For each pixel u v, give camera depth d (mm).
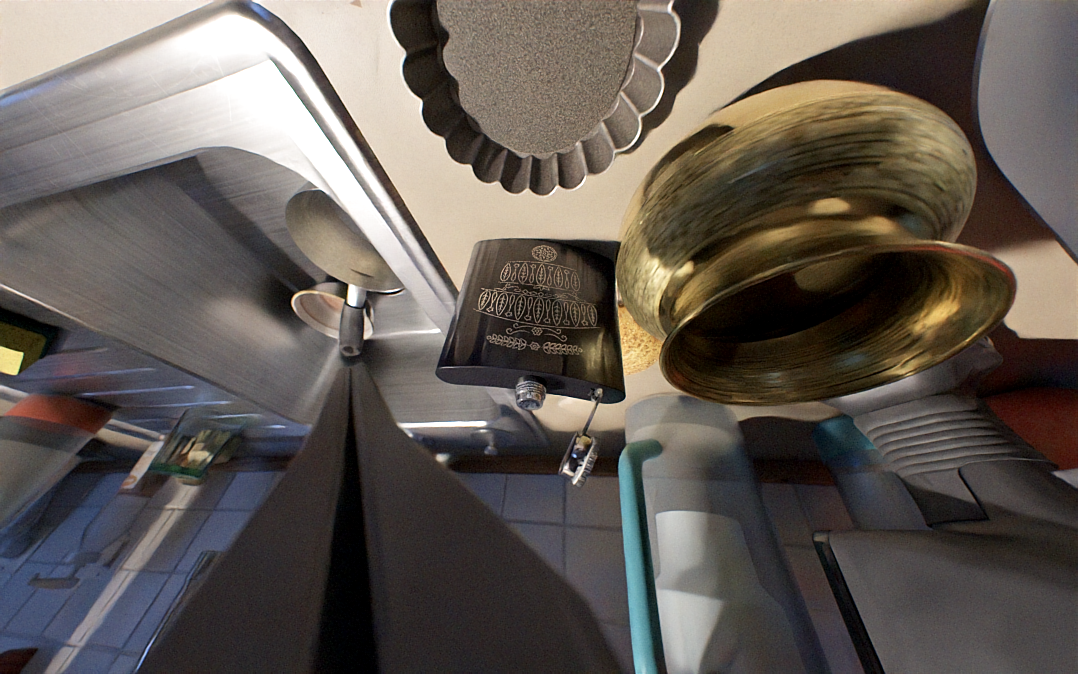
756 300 189
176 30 140
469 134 156
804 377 141
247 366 459
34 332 348
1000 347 246
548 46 132
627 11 123
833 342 136
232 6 133
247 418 536
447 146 149
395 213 194
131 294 364
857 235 92
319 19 134
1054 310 217
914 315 113
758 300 188
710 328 191
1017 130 110
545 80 140
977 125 110
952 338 107
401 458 57
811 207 100
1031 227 176
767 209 103
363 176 178
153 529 685
